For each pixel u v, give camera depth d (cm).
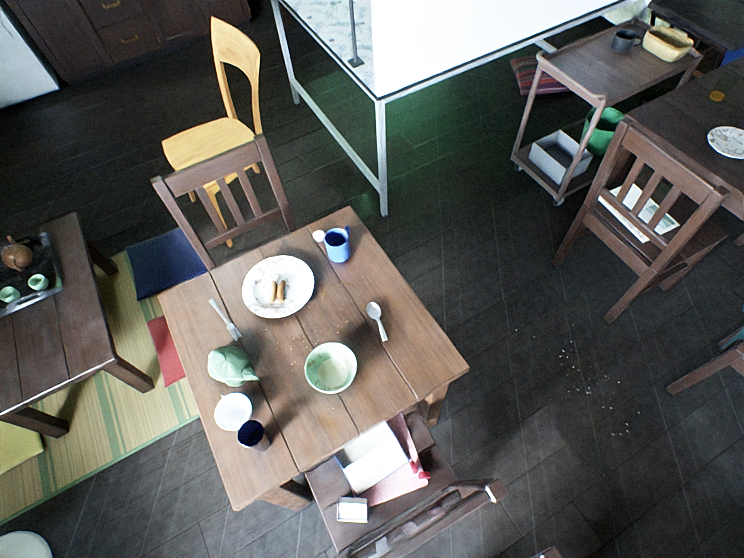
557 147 258.1
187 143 230.1
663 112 180.4
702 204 137.6
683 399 190.5
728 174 160.6
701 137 171.5
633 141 150.6
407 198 261.0
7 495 184.0
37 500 182.3
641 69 201.1
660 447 180.7
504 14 183.7
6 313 182.6
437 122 296.0
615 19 350.9
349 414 121.7
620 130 152.3
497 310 218.2
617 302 198.7
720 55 205.6
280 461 115.8
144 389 201.7
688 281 221.2
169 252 242.1
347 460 141.8
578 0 199.5
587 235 239.7
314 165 280.1
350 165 278.5
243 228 177.7
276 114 309.7
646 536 164.6
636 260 179.0
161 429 195.3
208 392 126.9
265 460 116.1
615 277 224.8
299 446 117.6
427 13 164.6
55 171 290.2
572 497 172.7
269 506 176.7
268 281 145.1
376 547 106.4
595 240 237.7
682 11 218.3
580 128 267.0
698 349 202.0
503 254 235.9
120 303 231.9
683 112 180.0
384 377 126.5
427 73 186.5
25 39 306.7
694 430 183.5
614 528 166.4
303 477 181.9
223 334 136.7
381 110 192.0
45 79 324.2
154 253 242.4
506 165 271.2
